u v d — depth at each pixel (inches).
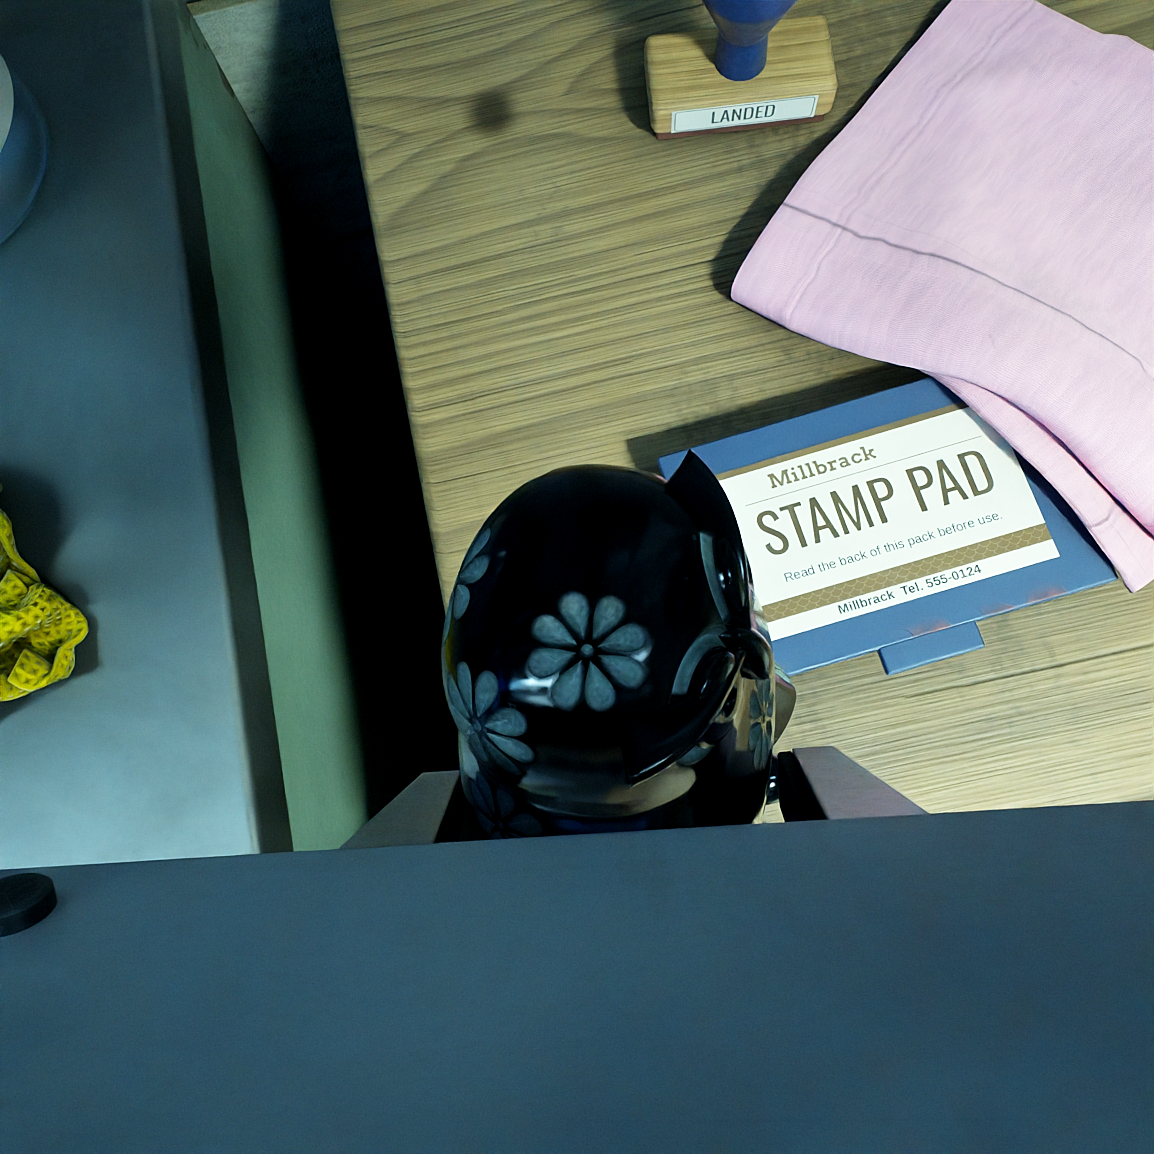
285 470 18.57
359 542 23.59
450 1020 2.34
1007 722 12.37
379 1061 2.23
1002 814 2.96
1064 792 12.12
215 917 2.84
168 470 14.16
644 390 13.83
